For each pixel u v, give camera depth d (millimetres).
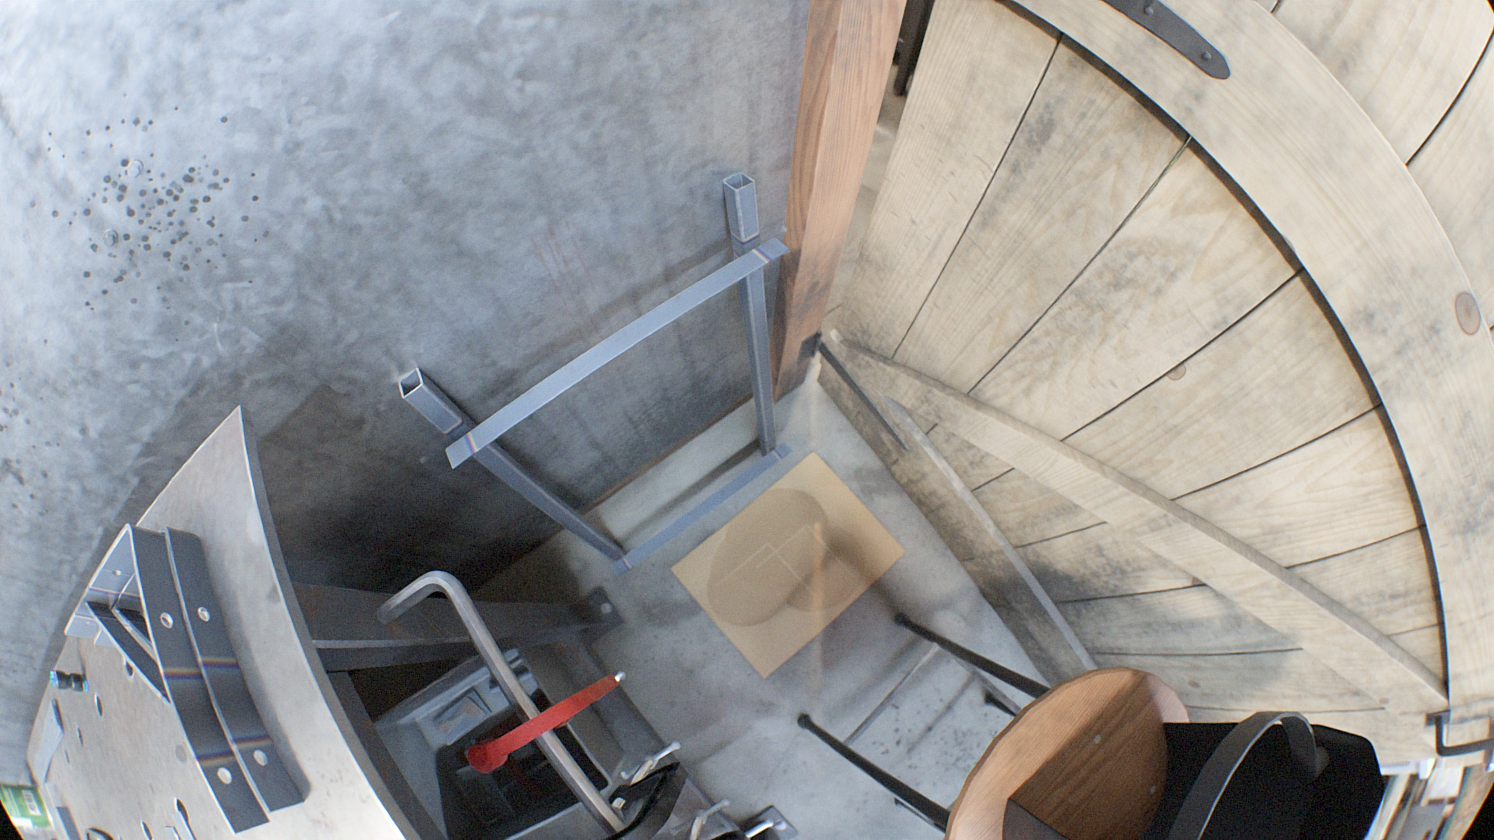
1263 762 198
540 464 742
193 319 211
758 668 943
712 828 649
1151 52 221
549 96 306
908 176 554
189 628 123
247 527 168
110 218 117
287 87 171
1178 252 309
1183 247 302
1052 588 733
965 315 611
